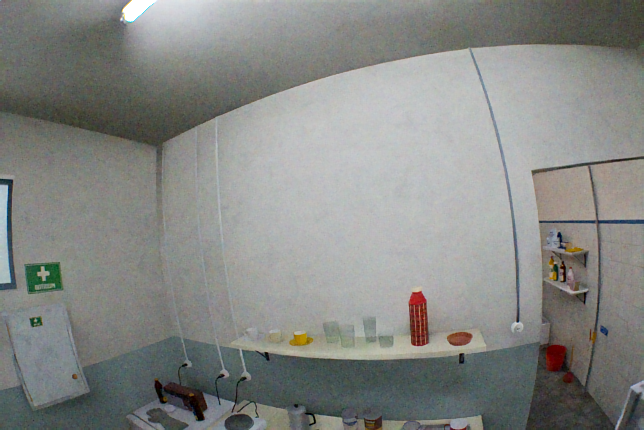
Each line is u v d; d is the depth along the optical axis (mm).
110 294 1292
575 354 1854
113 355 1186
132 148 1585
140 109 1236
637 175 1016
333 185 1310
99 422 892
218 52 972
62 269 1005
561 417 1320
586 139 889
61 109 909
